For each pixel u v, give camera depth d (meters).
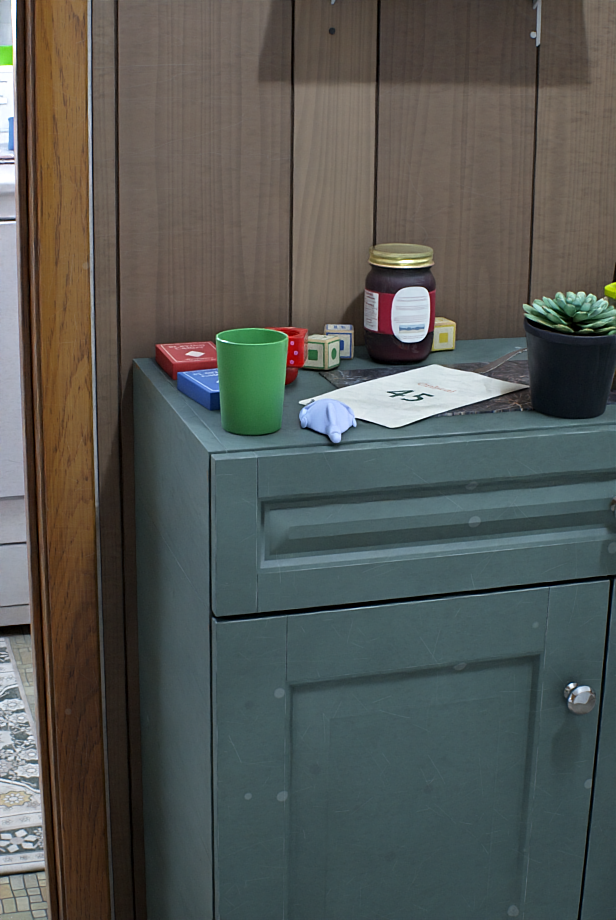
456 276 1.902
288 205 1.818
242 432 1.517
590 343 1.548
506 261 1.915
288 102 1.784
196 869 1.674
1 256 2.930
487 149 1.868
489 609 1.580
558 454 1.554
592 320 1.587
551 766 1.657
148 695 1.873
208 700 1.547
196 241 1.800
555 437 1.547
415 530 1.534
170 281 1.804
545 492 1.567
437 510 1.535
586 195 1.921
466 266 1.902
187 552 1.591
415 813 1.626
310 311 1.862
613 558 1.606
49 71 1.690
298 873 1.613
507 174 1.884
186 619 1.621
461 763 1.624
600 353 1.559
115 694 1.927
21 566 3.119
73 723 1.911
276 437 1.514
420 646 1.569
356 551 1.529
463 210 1.881
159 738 1.824
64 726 1.911
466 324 1.923
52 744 1.926
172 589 1.680
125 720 1.941
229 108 1.767
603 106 1.895
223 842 1.569
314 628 1.530
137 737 1.952
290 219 1.827
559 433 1.549
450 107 1.840
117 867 1.996
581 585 1.604
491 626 1.587
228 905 1.592
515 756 1.648
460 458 1.524
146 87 1.734
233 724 1.534
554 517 1.575
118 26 1.706
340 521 1.508
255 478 1.469
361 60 1.794
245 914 1.601
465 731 1.614
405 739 1.596
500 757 1.638
